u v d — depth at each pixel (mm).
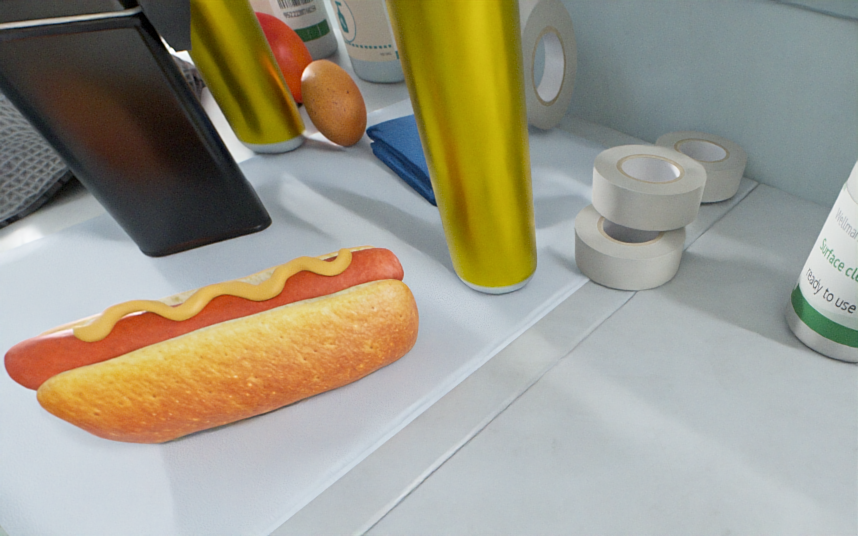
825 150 299
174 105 215
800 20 263
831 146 296
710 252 283
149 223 240
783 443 206
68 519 169
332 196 293
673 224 253
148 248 248
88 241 258
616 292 258
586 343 235
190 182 237
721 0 277
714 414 213
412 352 223
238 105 290
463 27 152
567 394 216
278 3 372
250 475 183
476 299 246
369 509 179
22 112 195
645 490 190
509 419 206
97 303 231
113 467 182
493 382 217
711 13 284
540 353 229
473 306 243
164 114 215
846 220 193
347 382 199
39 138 289
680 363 230
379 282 182
